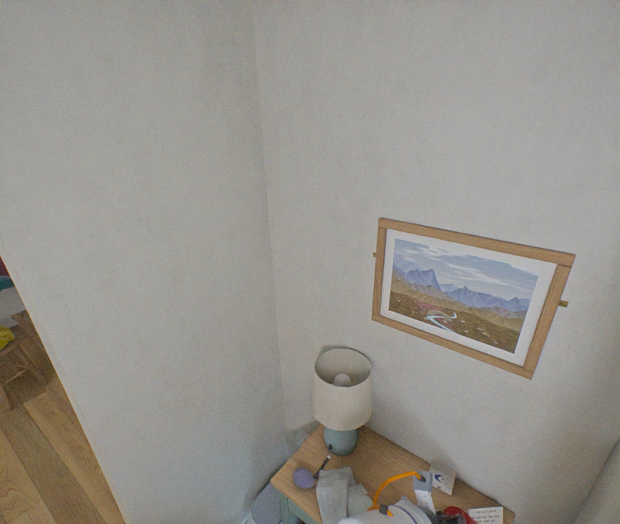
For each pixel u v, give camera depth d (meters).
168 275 1.017
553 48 0.648
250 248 1.260
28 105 0.675
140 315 0.979
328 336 1.335
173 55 0.864
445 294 0.959
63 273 0.796
